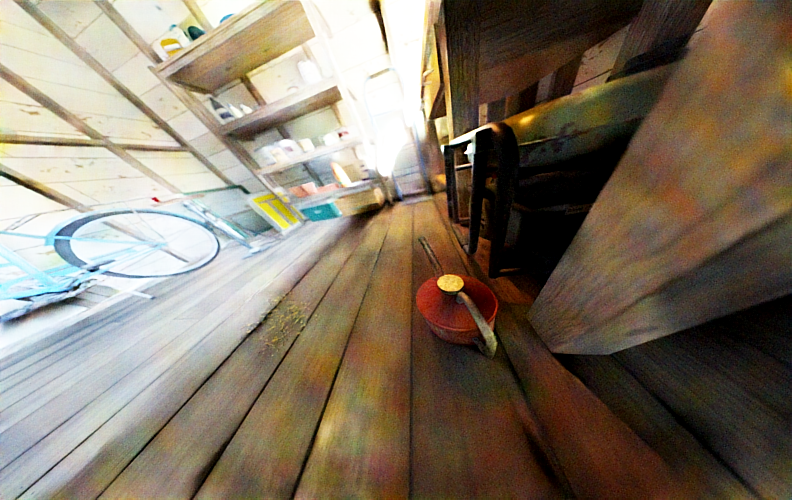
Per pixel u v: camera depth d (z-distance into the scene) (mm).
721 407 203
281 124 1384
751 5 67
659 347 264
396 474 217
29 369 635
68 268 846
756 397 203
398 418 264
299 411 304
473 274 510
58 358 654
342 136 1243
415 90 1243
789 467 164
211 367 439
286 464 249
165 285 1139
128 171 1284
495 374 283
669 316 149
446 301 287
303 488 225
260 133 1521
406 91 1045
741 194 79
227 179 1859
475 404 257
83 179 1104
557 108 195
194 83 1133
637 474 179
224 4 1008
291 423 292
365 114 1370
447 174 510
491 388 269
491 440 223
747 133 74
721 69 76
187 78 1078
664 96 94
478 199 288
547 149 218
